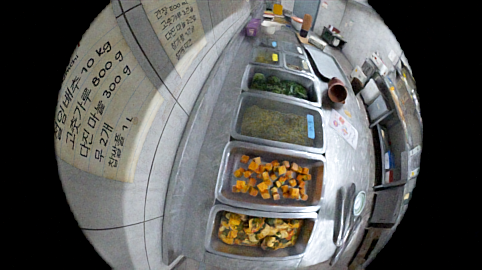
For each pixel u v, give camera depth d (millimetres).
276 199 293
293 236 239
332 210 227
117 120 85
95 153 52
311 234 205
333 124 329
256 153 342
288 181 316
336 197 242
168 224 168
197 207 262
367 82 1204
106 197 57
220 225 280
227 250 217
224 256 200
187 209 259
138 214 110
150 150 155
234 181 342
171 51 144
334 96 369
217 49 323
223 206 261
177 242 187
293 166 321
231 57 427
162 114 174
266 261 185
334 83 322
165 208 183
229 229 269
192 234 229
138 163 128
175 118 215
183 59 184
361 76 1242
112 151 79
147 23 68
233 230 263
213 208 259
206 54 267
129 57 73
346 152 292
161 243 147
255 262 186
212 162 308
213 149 322
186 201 255
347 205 221
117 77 68
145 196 137
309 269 499
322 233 200
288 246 232
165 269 108
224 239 252
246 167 357
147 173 148
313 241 194
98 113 54
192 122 254
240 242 253
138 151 127
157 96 150
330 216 220
